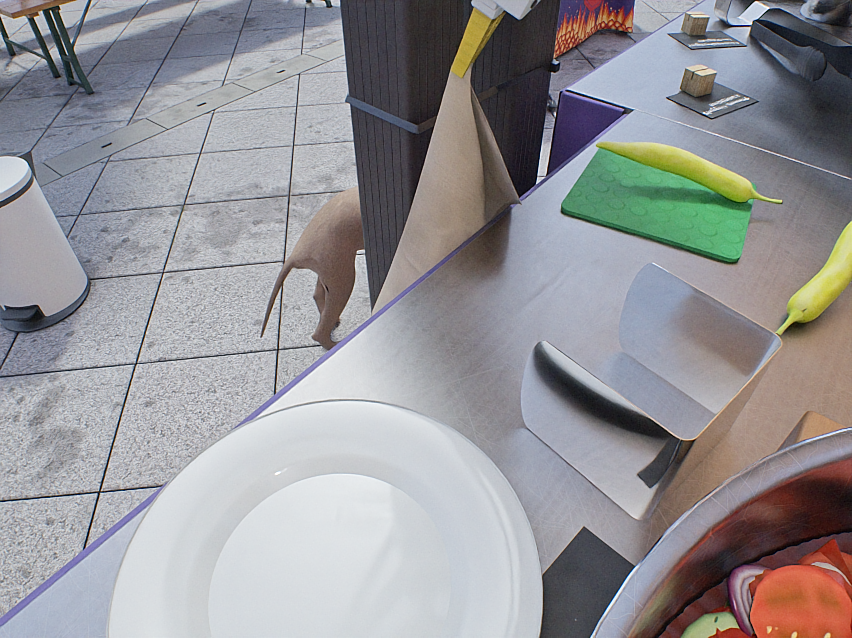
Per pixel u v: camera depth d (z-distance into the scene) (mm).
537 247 523
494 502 327
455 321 456
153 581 295
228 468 344
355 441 360
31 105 2839
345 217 1378
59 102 2854
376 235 721
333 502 339
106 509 1272
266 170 2324
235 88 2920
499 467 363
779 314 460
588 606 300
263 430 361
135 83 2999
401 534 325
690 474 357
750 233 539
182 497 329
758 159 641
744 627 174
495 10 381
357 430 364
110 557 320
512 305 469
